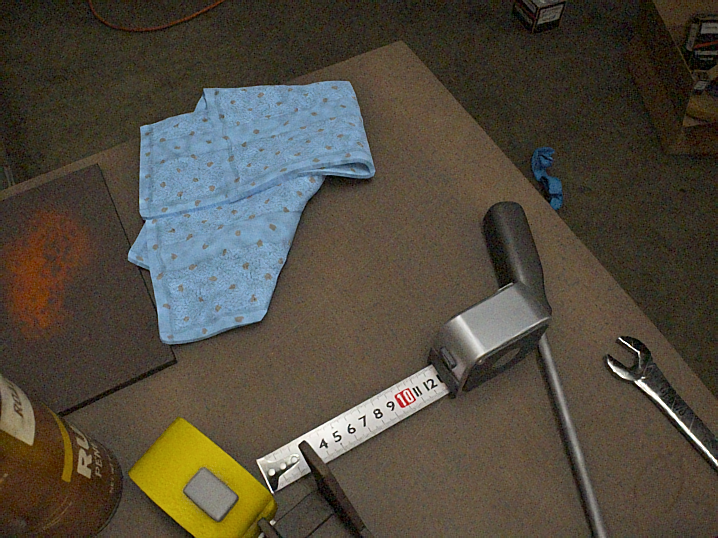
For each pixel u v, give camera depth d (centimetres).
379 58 56.1
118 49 200.9
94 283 42.6
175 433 31.3
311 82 54.4
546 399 38.7
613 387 39.0
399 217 46.4
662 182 168.6
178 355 40.5
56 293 42.2
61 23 209.2
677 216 162.3
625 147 175.6
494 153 49.8
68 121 183.1
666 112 171.6
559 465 36.4
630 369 39.0
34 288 42.3
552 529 34.5
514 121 181.3
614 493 35.5
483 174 48.6
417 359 40.2
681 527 34.4
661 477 35.9
